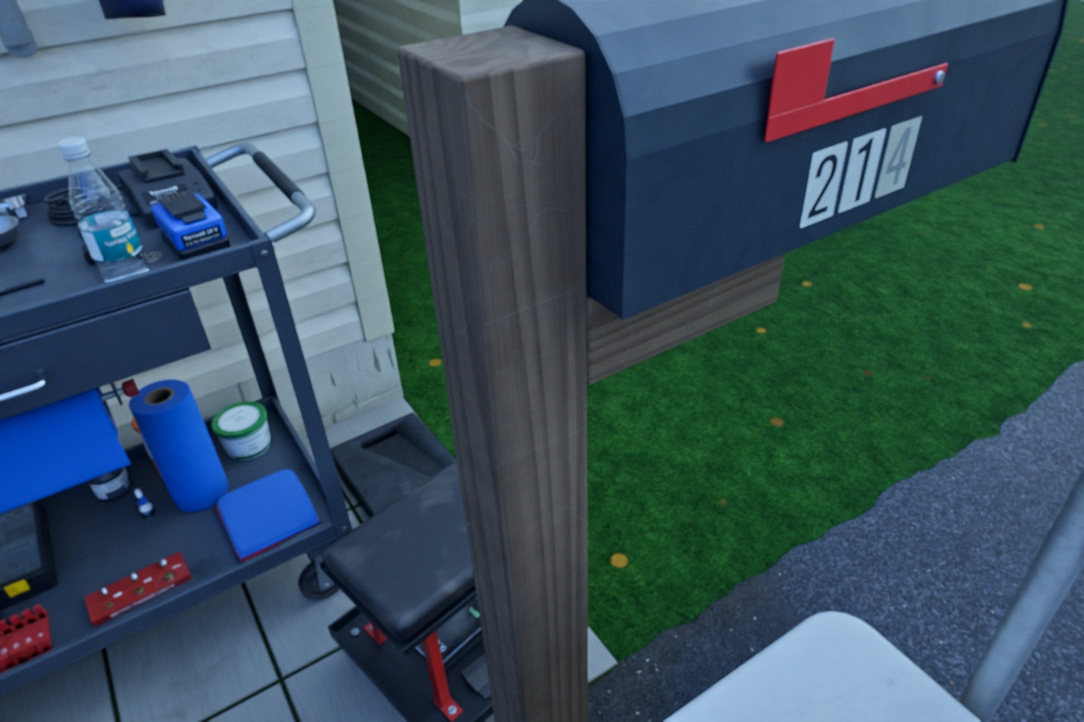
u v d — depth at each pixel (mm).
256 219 1669
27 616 1342
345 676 1461
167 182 1273
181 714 1412
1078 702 1367
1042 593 540
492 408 574
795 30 521
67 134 1402
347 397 2043
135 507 1578
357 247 1832
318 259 1797
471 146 452
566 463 655
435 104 466
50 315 1009
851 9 547
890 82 572
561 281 546
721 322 679
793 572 1616
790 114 527
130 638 1546
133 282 1047
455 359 604
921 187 681
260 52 1510
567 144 490
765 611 1542
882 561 1630
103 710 1424
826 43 513
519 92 452
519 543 674
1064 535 510
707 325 670
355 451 1918
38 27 1299
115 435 1211
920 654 1453
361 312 1928
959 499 1763
